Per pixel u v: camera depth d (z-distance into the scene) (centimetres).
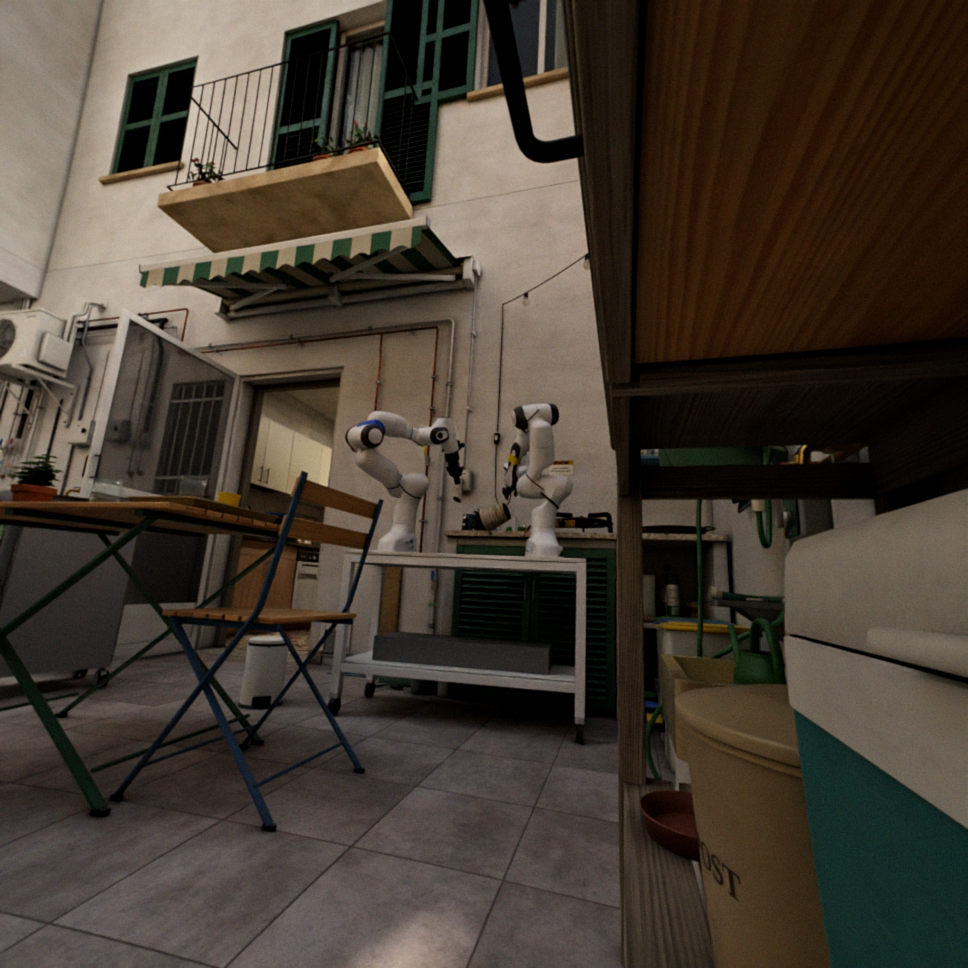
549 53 487.0
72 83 519.1
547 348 321.0
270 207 369.3
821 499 90.0
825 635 20.1
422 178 380.1
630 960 42.3
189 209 376.8
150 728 175.1
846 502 106.2
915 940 15.3
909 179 22.4
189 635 342.7
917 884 14.9
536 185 350.8
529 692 230.3
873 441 79.7
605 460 294.7
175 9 516.3
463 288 349.2
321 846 103.1
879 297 30.7
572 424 305.2
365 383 355.0
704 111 19.5
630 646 84.5
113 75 522.9
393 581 313.0
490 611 245.0
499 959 75.2
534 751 168.6
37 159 485.9
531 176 353.7
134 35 526.6
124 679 250.9
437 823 114.8
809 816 23.2
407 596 311.1
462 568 238.2
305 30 460.5
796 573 23.8
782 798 30.1
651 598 242.2
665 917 47.9
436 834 109.8
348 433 219.5
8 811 116.5
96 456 280.9
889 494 78.7
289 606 503.6
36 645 217.1
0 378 422.4
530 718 211.4
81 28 531.2
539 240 340.3
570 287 325.9
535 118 363.6
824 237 25.9
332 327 374.7
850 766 18.5
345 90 532.5
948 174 22.2
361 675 286.1
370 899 87.2
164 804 119.5
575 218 336.1
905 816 15.1
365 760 152.4
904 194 23.2
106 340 442.8
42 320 411.3
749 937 31.6
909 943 15.6
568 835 112.4
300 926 80.3
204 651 345.3
